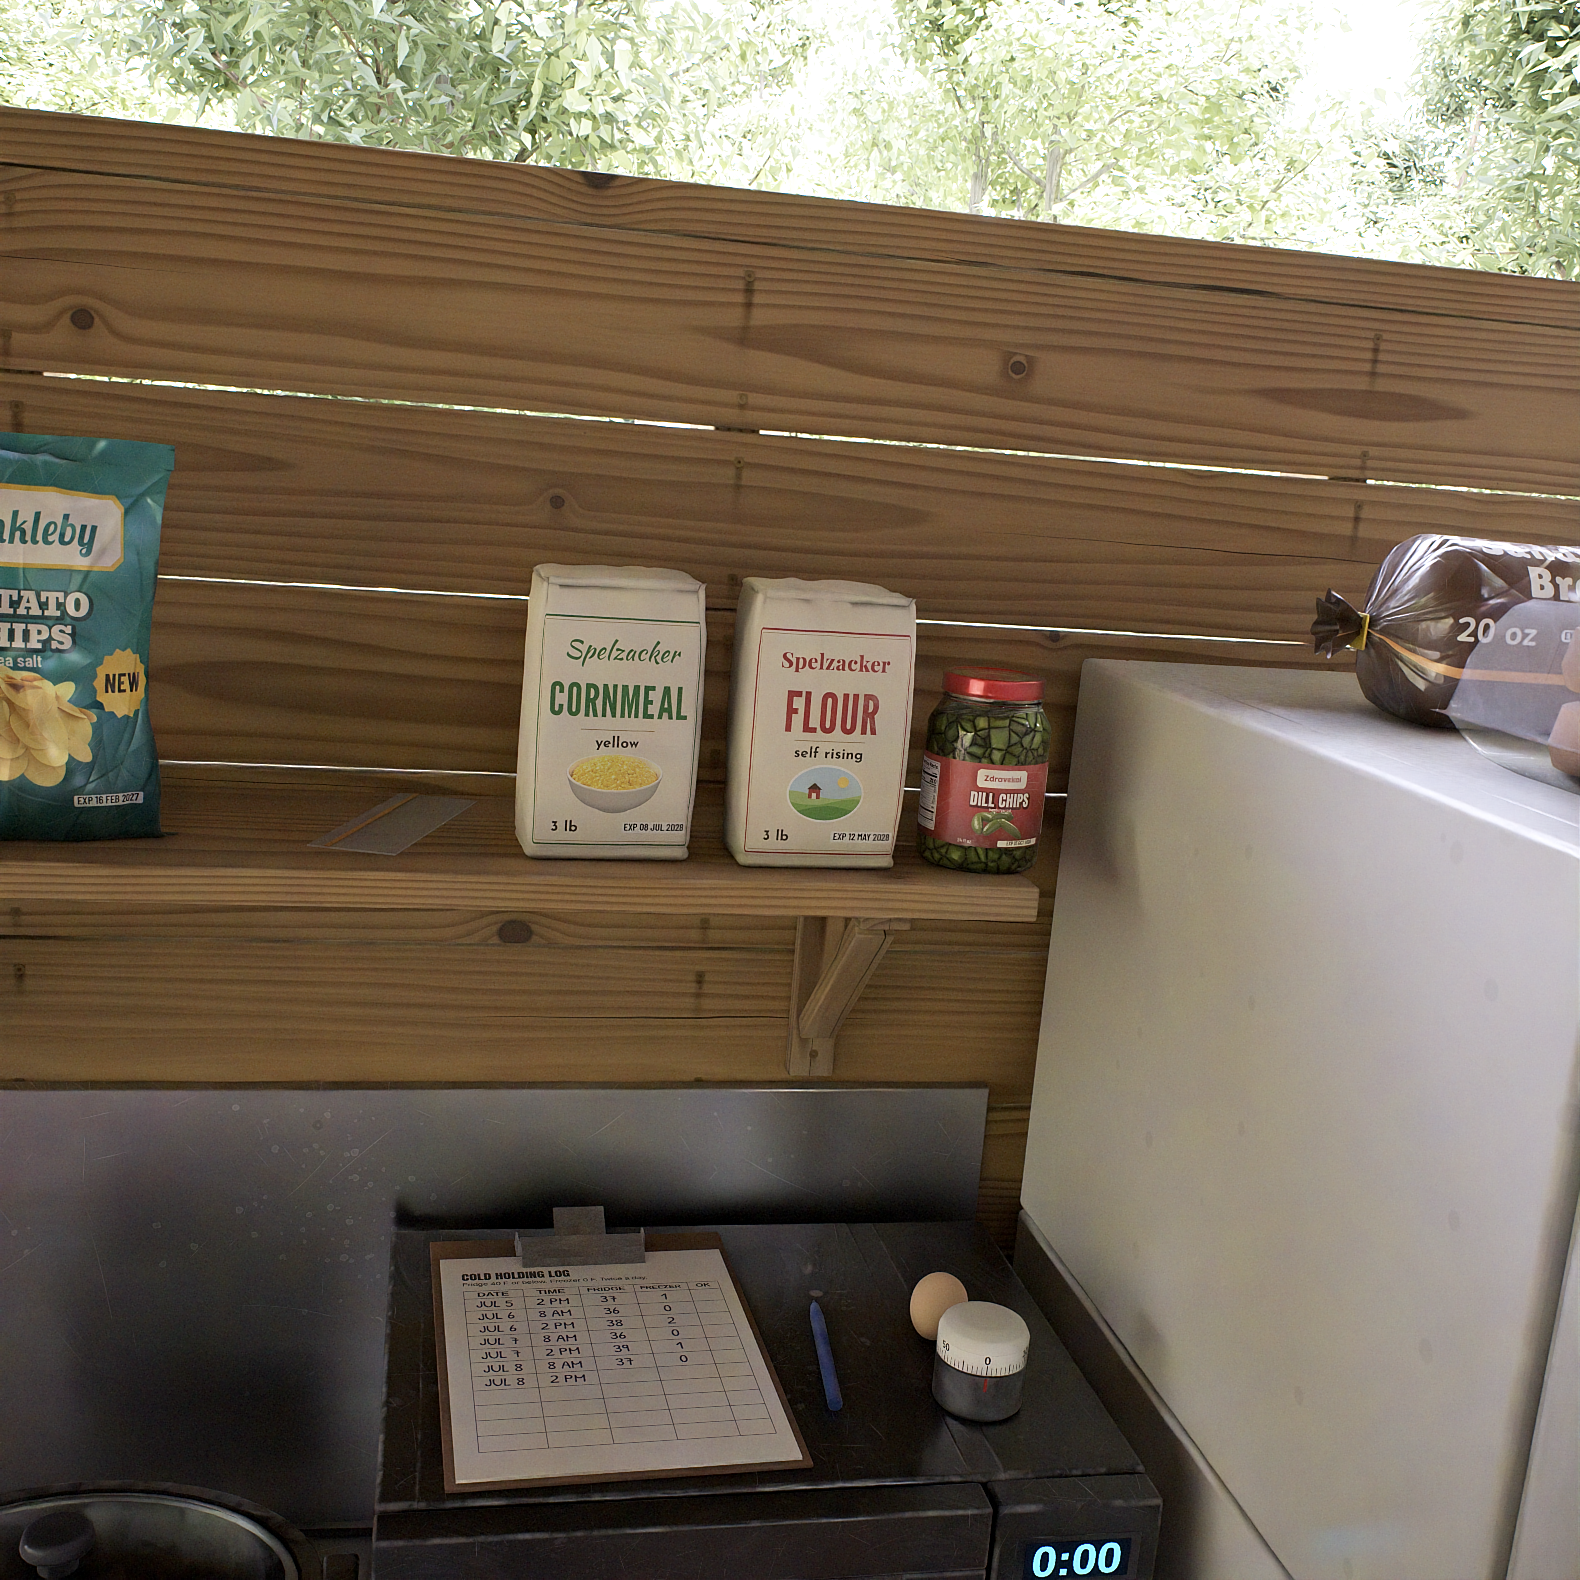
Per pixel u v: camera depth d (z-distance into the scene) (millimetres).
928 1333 1224
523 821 1163
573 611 1130
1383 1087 923
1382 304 1400
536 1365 1156
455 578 1302
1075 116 17508
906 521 1361
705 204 1278
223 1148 1344
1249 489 1413
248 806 1243
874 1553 1041
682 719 1158
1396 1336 903
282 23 9365
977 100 19320
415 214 1239
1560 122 12117
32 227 1192
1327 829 990
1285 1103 1027
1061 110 18002
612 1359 1171
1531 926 805
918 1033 1462
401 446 1273
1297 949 1019
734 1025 1427
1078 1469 1097
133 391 1228
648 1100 1406
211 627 1275
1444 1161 866
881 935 1242
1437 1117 873
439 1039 1380
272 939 1345
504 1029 1389
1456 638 1091
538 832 1153
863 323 1320
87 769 1089
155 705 1279
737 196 1281
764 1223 1452
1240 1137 1081
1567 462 1465
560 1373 1149
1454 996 863
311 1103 1350
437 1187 1387
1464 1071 852
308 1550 1120
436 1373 1146
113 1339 1361
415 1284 1260
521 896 1120
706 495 1326
